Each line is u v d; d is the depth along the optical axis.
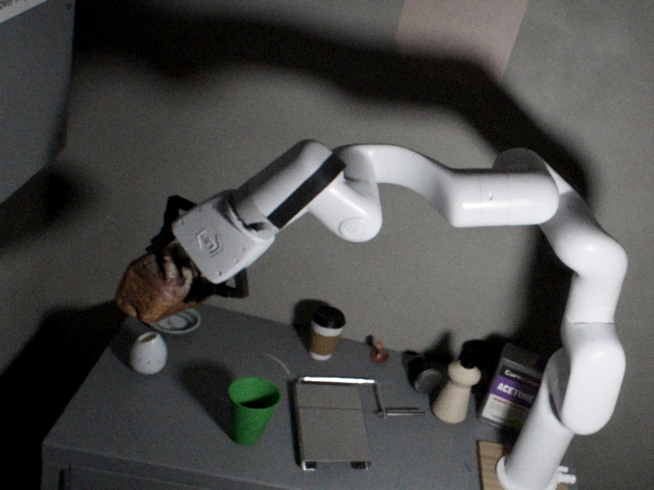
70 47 1.166
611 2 1.421
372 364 1.706
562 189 1.294
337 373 1.639
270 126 1.471
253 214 1.032
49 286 1.596
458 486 1.514
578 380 1.306
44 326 1.644
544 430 1.458
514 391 1.648
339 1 1.367
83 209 1.516
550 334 1.808
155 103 1.424
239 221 1.045
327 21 1.382
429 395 1.696
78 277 1.592
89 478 1.296
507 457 1.591
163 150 1.472
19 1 0.982
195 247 1.073
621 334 1.832
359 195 1.057
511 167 1.175
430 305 1.727
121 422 1.333
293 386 1.533
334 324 1.599
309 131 1.485
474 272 1.695
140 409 1.370
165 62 1.388
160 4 1.336
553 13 1.420
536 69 1.472
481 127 1.520
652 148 1.586
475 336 1.787
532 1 1.404
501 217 1.152
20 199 1.368
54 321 1.640
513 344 1.811
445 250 1.657
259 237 1.040
